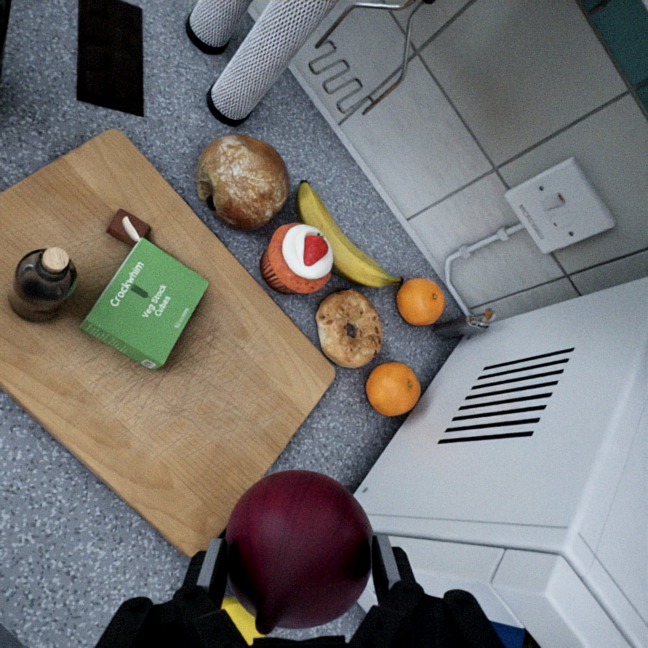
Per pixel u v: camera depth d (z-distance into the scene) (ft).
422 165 2.169
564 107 1.734
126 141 1.681
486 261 2.260
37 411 1.361
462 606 0.641
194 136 1.908
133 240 1.572
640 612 1.173
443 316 2.382
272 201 1.834
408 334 2.237
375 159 2.287
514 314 2.336
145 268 1.515
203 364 1.635
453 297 2.450
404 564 0.755
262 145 1.839
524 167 1.926
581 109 1.708
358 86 2.127
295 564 0.756
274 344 1.789
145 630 0.620
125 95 1.772
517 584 1.101
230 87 1.852
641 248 1.852
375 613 0.604
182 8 2.022
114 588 1.419
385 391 1.921
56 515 1.389
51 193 1.516
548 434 1.427
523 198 1.965
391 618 0.596
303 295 1.994
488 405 1.738
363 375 2.053
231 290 1.752
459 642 0.602
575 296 2.110
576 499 1.183
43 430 1.421
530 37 1.673
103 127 1.729
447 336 2.330
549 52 1.667
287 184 1.898
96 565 1.410
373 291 2.190
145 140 1.799
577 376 1.556
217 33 1.951
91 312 1.405
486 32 1.739
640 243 1.844
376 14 1.915
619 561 1.177
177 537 1.468
